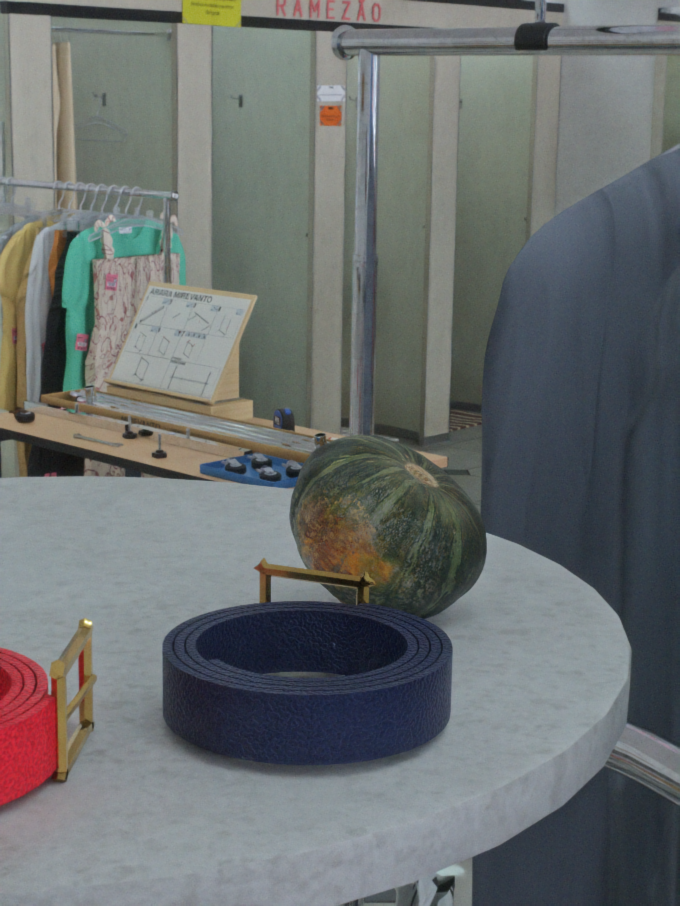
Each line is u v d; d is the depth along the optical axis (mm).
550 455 1236
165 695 468
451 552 551
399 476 555
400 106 7812
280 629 508
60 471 5106
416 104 7744
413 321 7951
